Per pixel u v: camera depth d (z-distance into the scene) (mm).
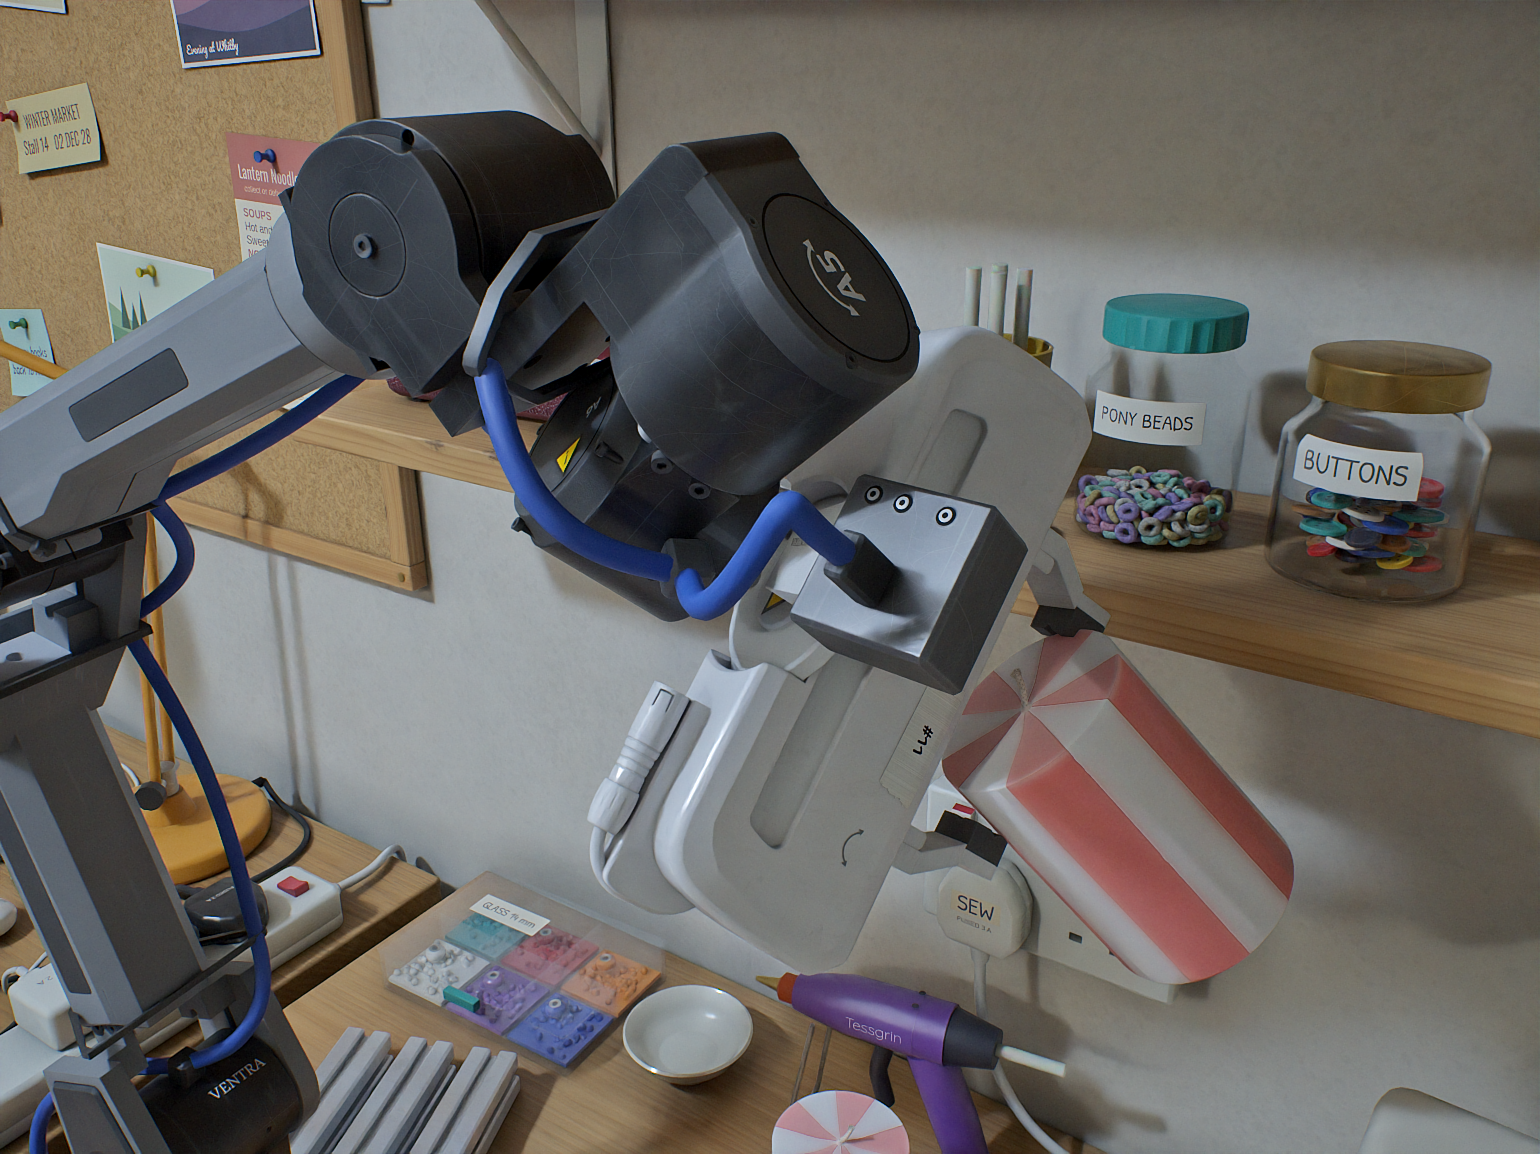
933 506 312
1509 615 479
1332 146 547
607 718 914
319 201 332
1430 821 614
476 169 326
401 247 324
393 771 1084
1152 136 586
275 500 1032
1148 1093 755
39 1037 823
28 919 998
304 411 461
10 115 1054
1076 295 628
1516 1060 629
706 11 692
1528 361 533
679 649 853
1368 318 560
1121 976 694
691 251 299
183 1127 567
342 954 970
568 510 335
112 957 554
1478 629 468
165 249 1006
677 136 727
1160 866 405
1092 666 413
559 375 369
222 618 1156
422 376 336
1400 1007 652
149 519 1001
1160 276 603
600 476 330
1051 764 390
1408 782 614
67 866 544
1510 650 452
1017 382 399
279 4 849
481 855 1052
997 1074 752
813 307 293
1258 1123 720
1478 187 524
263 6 858
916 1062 734
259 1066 600
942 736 398
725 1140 792
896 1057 855
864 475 328
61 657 545
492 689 976
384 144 317
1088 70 592
